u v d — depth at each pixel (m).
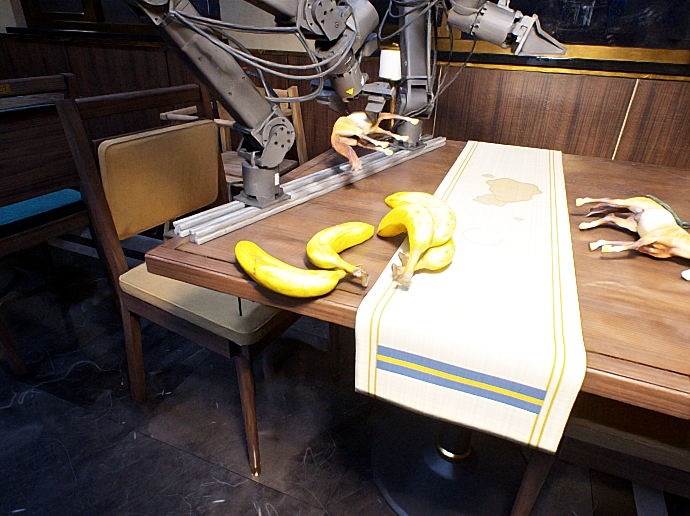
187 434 1.266
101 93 2.336
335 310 0.539
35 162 1.340
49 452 1.202
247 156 0.731
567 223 0.765
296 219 0.750
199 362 1.528
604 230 0.747
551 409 0.475
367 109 0.823
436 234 0.573
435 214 0.593
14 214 1.408
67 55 2.317
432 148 1.171
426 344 0.497
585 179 0.991
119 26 2.202
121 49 2.172
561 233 0.728
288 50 1.871
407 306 0.526
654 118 1.480
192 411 1.340
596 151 1.585
